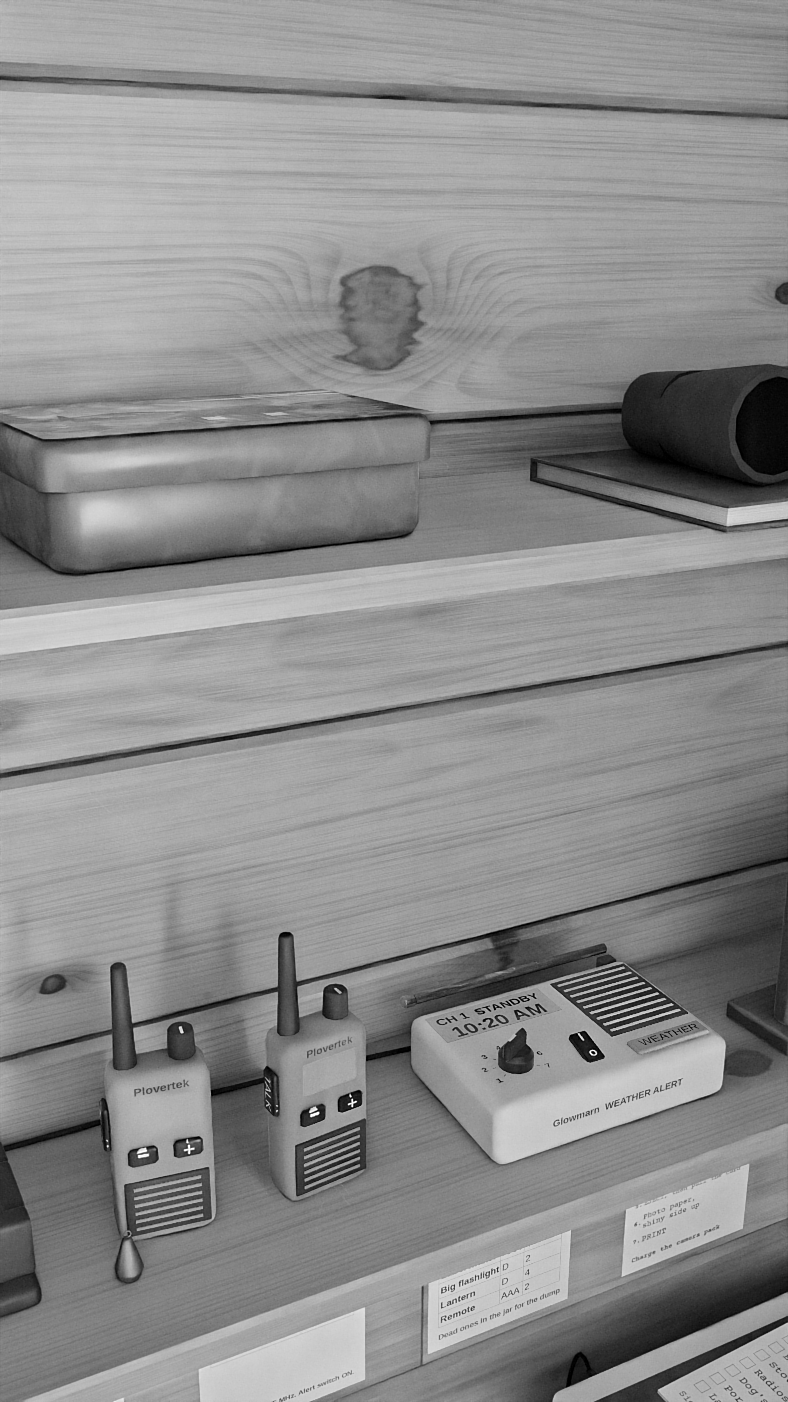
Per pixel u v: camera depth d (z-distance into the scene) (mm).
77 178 678
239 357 743
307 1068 736
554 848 946
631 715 943
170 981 836
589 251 823
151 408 646
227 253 723
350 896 879
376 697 845
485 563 615
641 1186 785
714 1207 1137
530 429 840
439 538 649
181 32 680
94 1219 752
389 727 855
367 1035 918
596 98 798
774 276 891
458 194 774
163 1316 684
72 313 696
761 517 676
